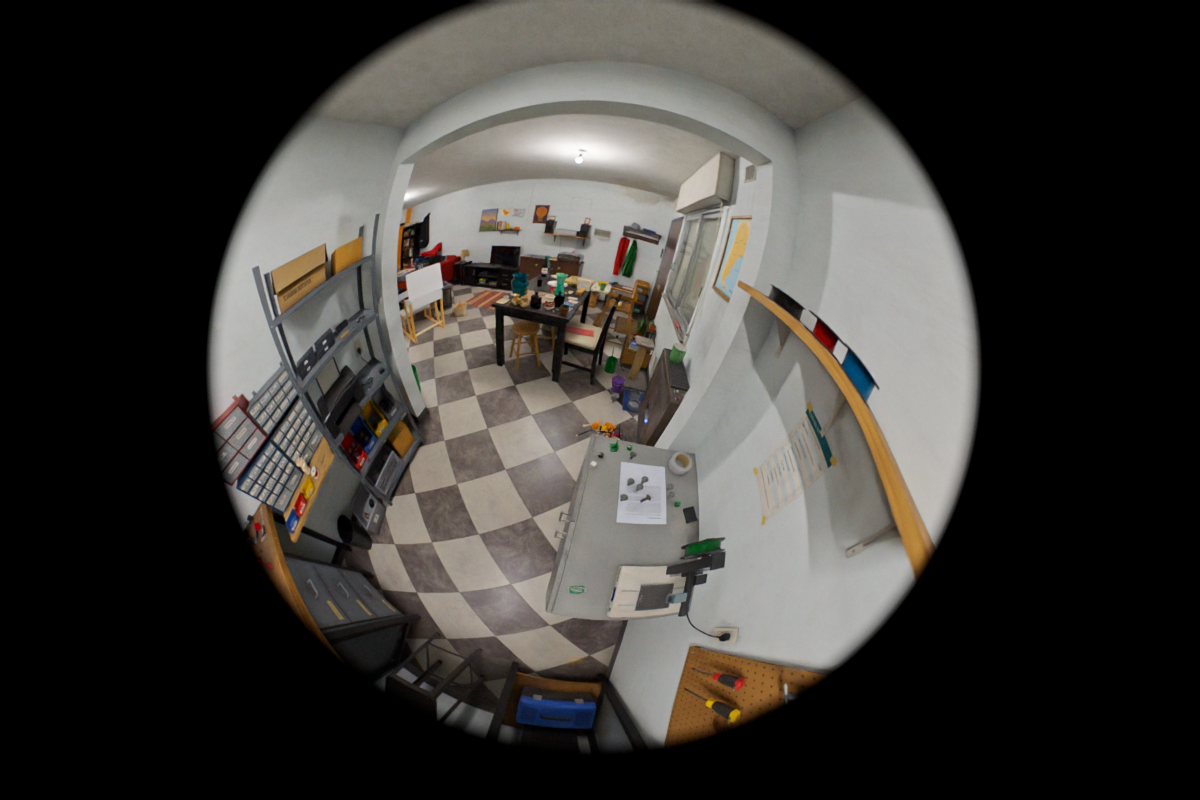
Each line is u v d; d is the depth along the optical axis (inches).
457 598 17.12
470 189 126.96
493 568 31.78
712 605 9.57
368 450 27.64
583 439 74.68
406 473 43.45
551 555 40.27
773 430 20.21
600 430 79.25
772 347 24.15
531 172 100.60
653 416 57.47
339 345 16.90
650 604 13.20
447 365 88.10
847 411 7.66
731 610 5.99
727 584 11.25
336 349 16.00
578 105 10.93
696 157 37.98
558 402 86.27
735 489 23.36
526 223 149.27
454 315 125.57
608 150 54.23
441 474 49.63
